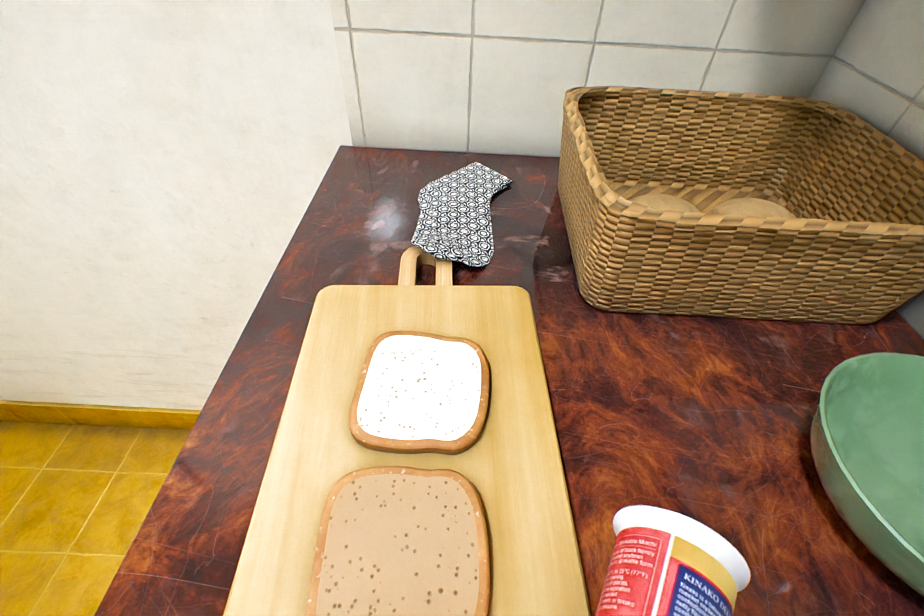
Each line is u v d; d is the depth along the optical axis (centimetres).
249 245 78.7
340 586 23.5
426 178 58.4
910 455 31.8
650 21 51.5
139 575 25.5
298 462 29.1
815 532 28.7
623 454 32.0
